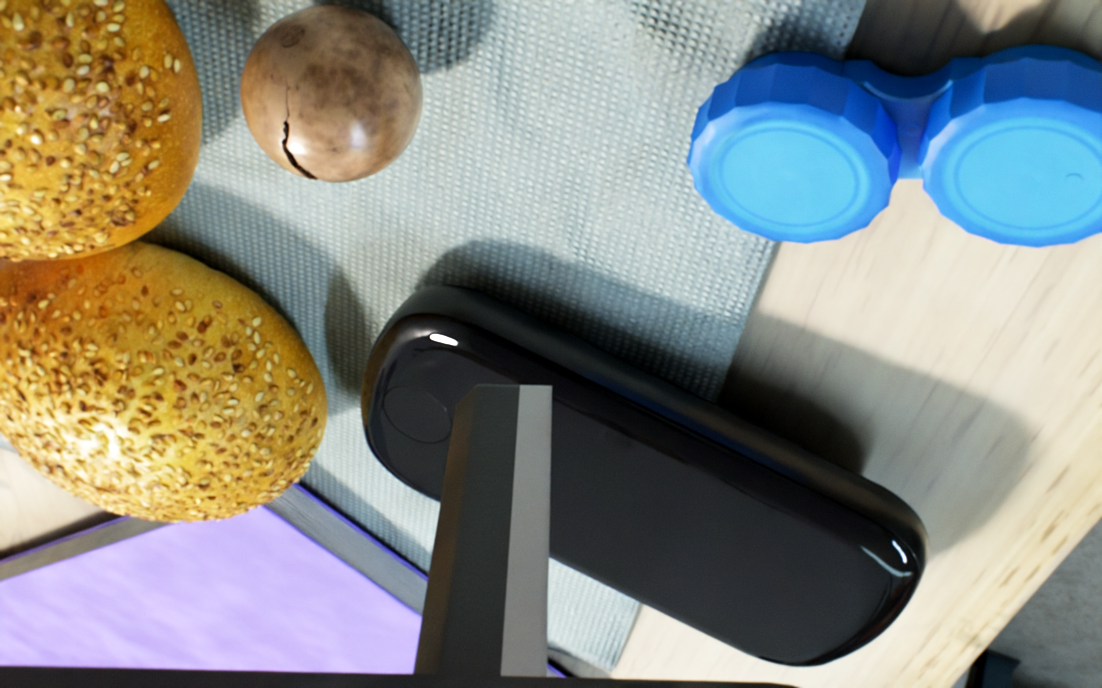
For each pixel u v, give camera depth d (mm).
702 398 258
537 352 255
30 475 400
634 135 226
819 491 253
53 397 279
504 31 219
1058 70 186
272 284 289
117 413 276
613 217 241
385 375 274
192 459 283
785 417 274
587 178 236
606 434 260
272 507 339
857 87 198
